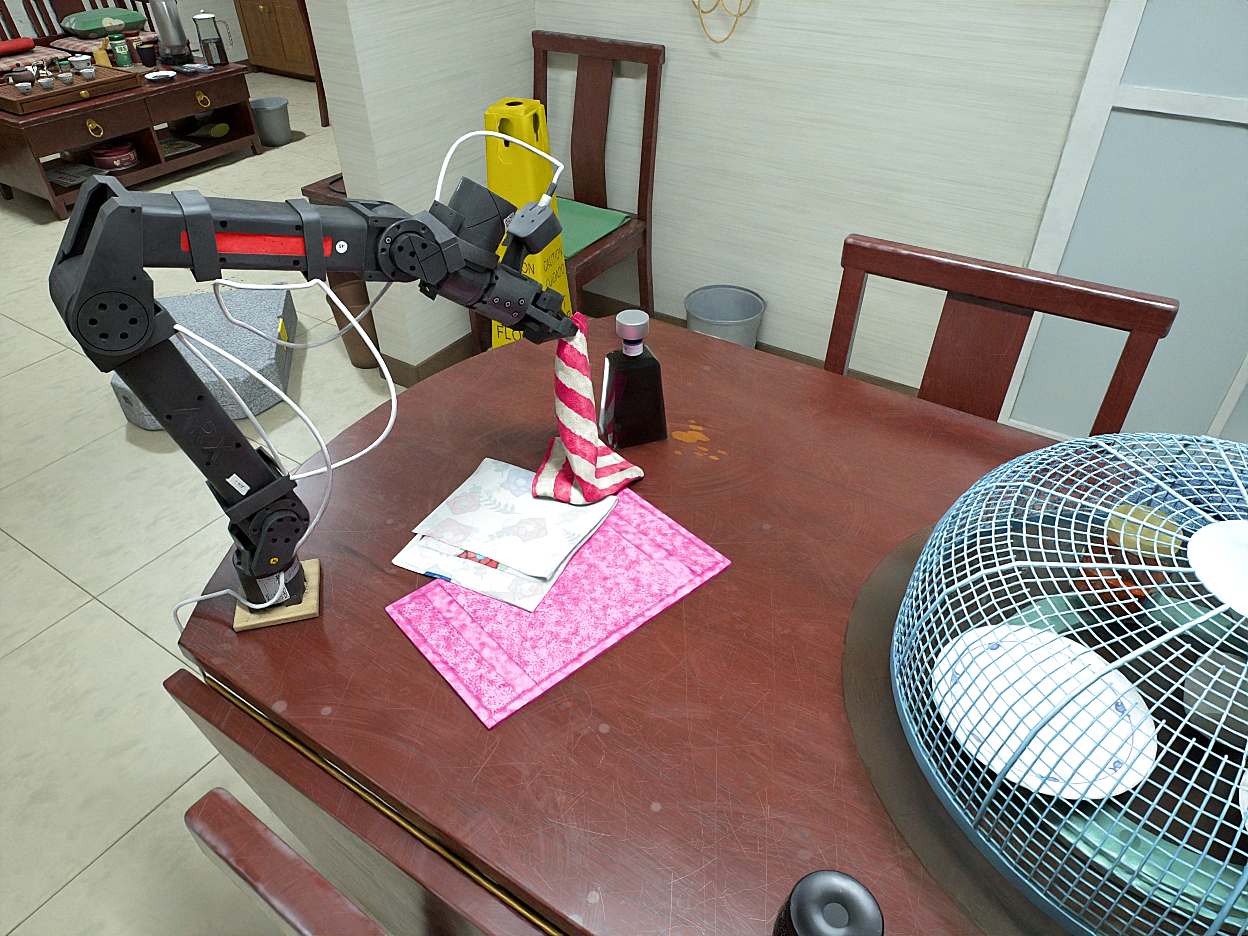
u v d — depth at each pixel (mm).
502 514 1015
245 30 5742
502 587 917
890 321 2391
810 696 807
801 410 1188
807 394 1220
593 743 770
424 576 942
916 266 1227
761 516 1012
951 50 1952
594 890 665
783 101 2235
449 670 833
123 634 1879
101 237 613
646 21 2333
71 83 3765
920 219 2194
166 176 4266
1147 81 1739
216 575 948
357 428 1170
